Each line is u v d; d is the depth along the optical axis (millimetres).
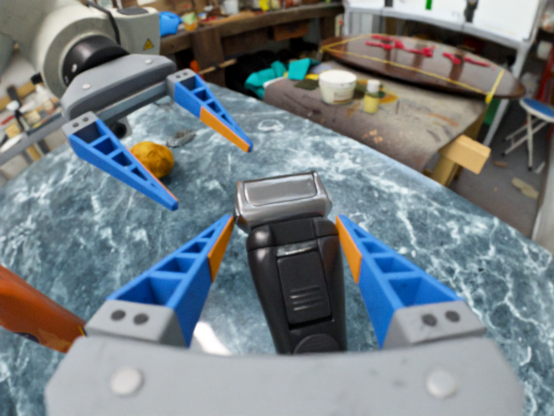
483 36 1144
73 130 128
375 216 309
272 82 809
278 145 437
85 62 144
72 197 405
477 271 235
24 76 1194
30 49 145
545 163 1470
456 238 270
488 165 1512
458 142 535
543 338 165
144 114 623
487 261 241
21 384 174
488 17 1653
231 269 277
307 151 417
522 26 1444
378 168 371
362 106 640
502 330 185
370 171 368
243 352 213
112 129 212
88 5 166
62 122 796
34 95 1312
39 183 463
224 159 424
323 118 659
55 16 138
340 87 605
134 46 207
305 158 404
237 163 412
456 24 1237
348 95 630
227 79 2067
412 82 684
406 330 55
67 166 493
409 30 3359
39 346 210
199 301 84
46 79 150
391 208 315
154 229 329
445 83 651
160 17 1279
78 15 143
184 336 68
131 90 166
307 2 1970
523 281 214
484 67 794
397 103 645
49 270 290
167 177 408
